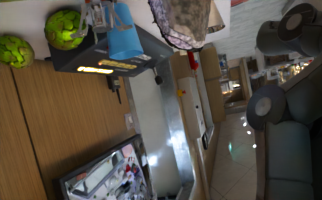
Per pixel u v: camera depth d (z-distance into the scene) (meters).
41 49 0.583
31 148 0.585
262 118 0.064
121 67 0.781
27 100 0.601
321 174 0.065
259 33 0.104
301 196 0.053
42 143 0.623
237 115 9.939
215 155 4.819
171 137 2.453
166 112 2.425
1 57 0.435
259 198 0.060
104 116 0.960
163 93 2.402
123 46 0.417
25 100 0.595
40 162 0.604
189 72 3.533
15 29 0.434
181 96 2.536
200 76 5.494
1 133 0.515
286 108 0.059
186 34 0.247
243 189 3.002
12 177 0.520
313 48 0.080
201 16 0.246
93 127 0.870
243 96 15.803
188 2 0.235
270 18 4.413
